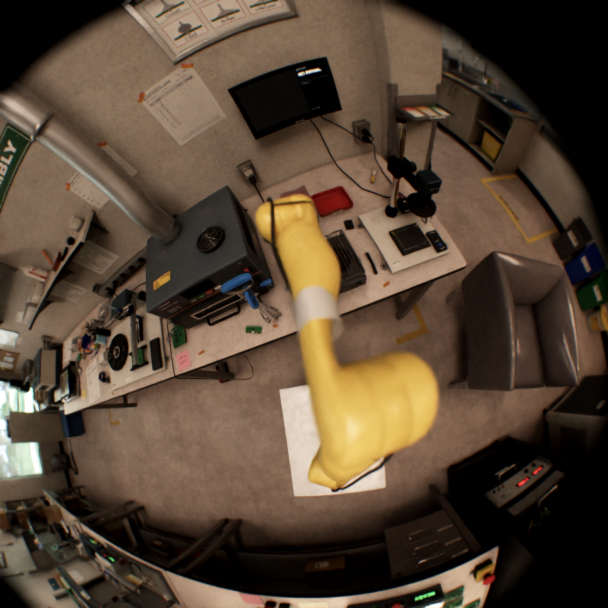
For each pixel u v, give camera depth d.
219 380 1.800
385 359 0.165
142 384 0.991
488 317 0.712
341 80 0.418
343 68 0.363
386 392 0.139
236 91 0.398
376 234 0.681
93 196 0.642
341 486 0.406
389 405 0.135
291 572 1.069
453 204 1.305
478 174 1.178
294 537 1.319
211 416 1.815
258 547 1.392
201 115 0.512
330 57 0.321
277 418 1.602
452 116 0.348
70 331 1.532
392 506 1.121
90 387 1.218
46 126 0.179
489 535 0.345
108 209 0.745
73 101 0.236
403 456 1.195
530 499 0.267
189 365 0.892
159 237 0.679
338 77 0.406
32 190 0.425
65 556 0.981
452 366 1.179
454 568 0.289
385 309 1.453
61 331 1.467
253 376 1.742
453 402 1.127
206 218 0.679
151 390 2.151
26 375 1.659
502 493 0.457
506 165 0.884
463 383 0.964
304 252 0.236
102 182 0.422
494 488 0.535
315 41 0.259
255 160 0.775
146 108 0.408
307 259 0.230
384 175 0.721
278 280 0.812
